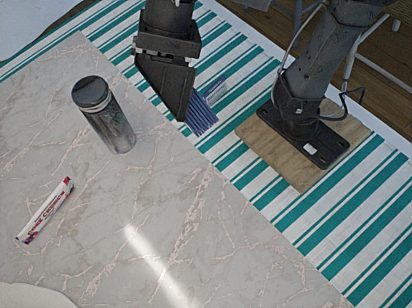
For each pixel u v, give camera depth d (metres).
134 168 0.846
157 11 0.455
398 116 1.657
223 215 0.769
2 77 1.031
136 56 0.466
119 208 0.807
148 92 0.940
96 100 0.707
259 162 0.814
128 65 0.988
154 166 0.841
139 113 0.912
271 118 0.826
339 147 0.774
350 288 0.679
